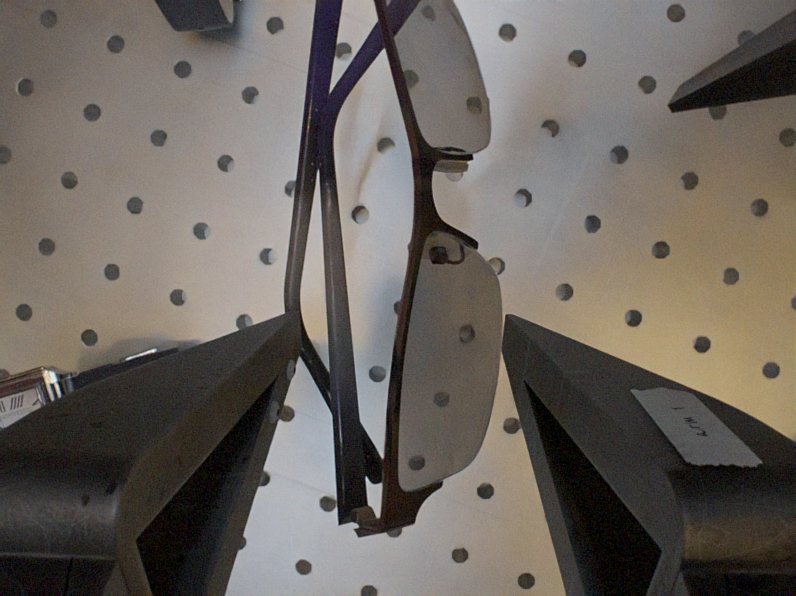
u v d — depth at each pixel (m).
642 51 0.222
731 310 0.226
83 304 0.235
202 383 0.097
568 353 0.115
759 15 0.220
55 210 0.233
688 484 0.071
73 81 0.230
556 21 0.223
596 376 0.103
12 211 0.234
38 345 0.236
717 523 0.070
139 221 0.232
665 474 0.073
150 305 0.234
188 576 0.101
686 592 0.069
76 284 0.235
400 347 0.124
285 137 0.229
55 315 0.235
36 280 0.235
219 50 0.228
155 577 0.101
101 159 0.232
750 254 0.224
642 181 0.224
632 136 0.224
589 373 0.105
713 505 0.070
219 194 0.231
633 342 0.228
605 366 0.108
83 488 0.071
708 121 0.222
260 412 0.124
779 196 0.223
